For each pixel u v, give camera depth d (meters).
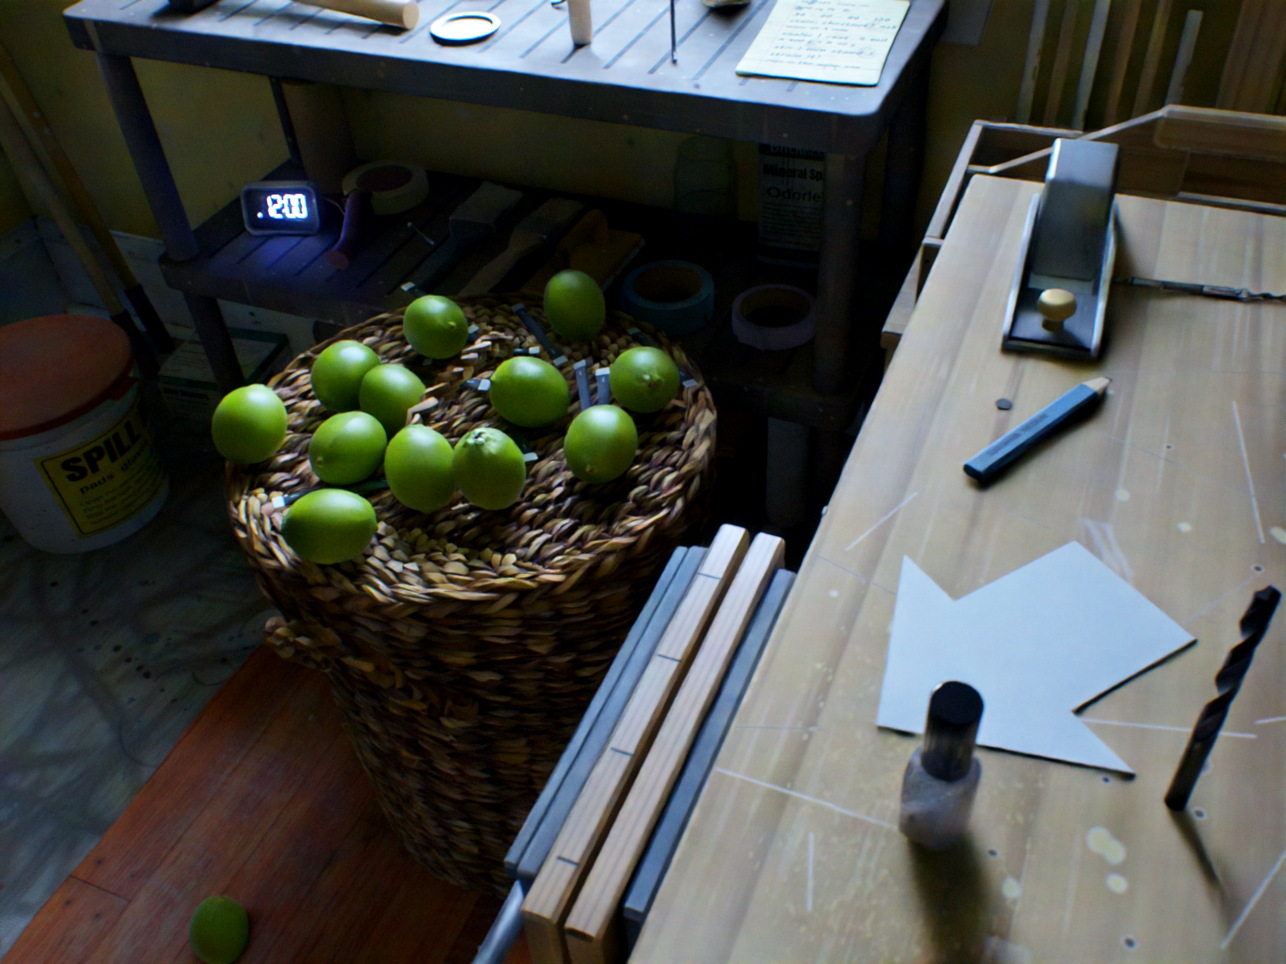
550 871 0.421
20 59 1.866
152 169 1.407
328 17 1.232
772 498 1.500
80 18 1.272
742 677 0.487
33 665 1.554
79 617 1.613
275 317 1.999
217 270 1.468
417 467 0.925
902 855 0.419
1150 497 0.549
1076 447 0.578
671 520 0.956
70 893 1.306
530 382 1.006
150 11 1.272
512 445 0.933
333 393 1.037
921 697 0.468
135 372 1.668
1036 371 0.624
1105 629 0.489
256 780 1.405
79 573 1.678
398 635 0.919
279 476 1.011
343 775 1.404
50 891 1.305
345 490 0.976
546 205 1.523
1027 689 0.469
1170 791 0.423
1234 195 0.992
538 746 1.065
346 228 1.444
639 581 0.963
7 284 2.066
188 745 1.448
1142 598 0.501
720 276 1.401
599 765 0.454
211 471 1.833
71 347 1.661
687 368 1.098
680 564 0.539
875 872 0.415
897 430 0.594
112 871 1.323
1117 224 0.672
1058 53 1.167
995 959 0.389
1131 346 0.637
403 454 0.929
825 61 1.077
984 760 0.447
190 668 1.534
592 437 0.948
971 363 0.632
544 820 0.442
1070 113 1.285
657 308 1.292
